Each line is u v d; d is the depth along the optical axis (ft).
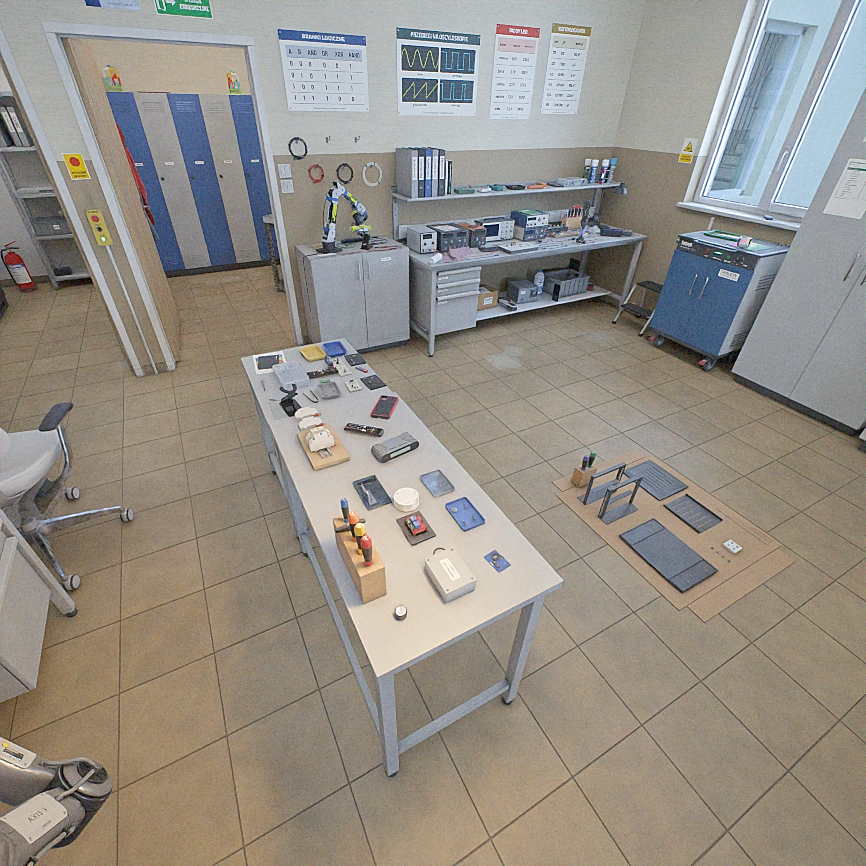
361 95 10.653
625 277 15.699
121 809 4.606
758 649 6.108
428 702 5.481
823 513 8.178
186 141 15.821
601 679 5.741
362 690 5.066
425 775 4.889
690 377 12.178
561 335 14.210
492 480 8.713
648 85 13.256
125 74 15.273
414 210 12.752
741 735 5.261
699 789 4.837
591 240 13.687
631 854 4.407
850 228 9.069
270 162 10.487
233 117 16.081
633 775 4.926
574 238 13.618
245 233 18.208
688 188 13.069
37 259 16.733
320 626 6.240
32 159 15.302
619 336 14.237
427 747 5.100
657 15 12.530
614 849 4.434
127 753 4.997
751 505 8.306
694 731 5.285
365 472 5.099
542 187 13.162
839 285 9.463
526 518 7.939
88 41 14.492
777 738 5.244
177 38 8.700
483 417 10.441
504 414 10.559
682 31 12.090
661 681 5.736
